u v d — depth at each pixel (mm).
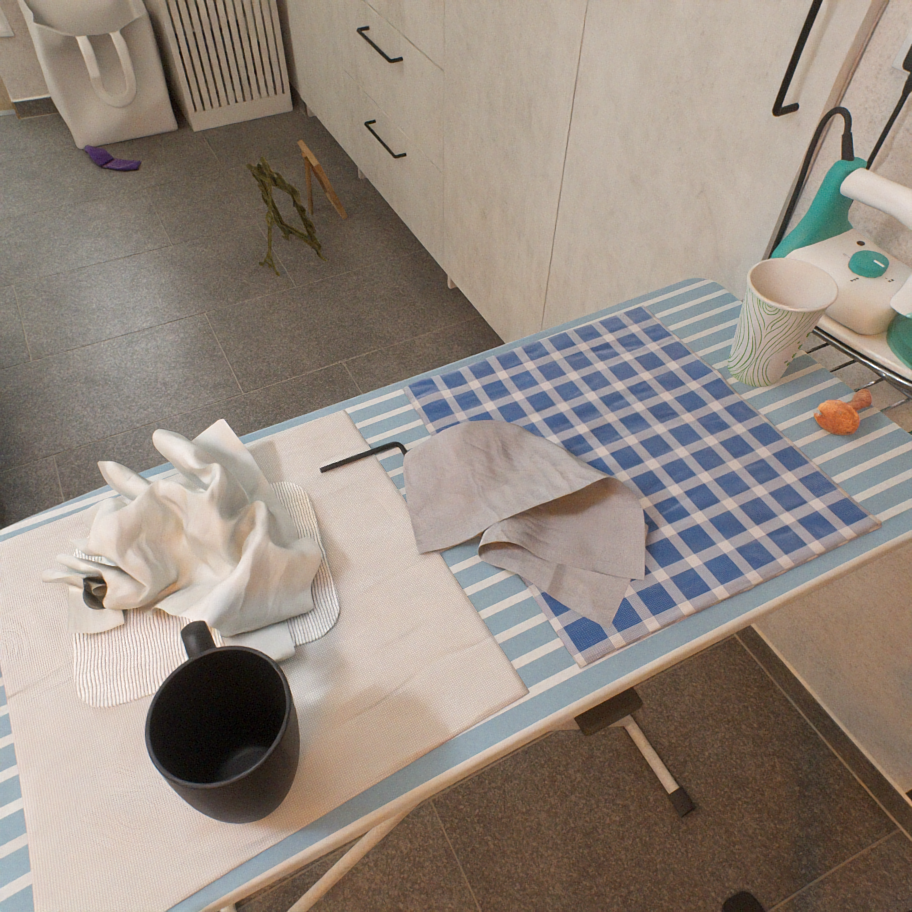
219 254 2380
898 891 1245
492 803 1312
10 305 2208
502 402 761
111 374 2020
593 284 1519
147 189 2626
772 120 1014
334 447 724
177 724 471
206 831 504
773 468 703
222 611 554
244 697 505
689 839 1278
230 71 2882
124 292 2251
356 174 2700
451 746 539
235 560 598
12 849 502
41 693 566
